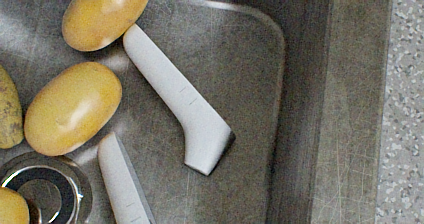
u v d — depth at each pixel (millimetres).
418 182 398
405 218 392
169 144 579
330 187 395
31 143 544
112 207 525
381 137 406
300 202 417
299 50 529
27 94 592
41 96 543
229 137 547
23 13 614
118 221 513
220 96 591
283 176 505
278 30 607
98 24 557
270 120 585
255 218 561
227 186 568
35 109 540
